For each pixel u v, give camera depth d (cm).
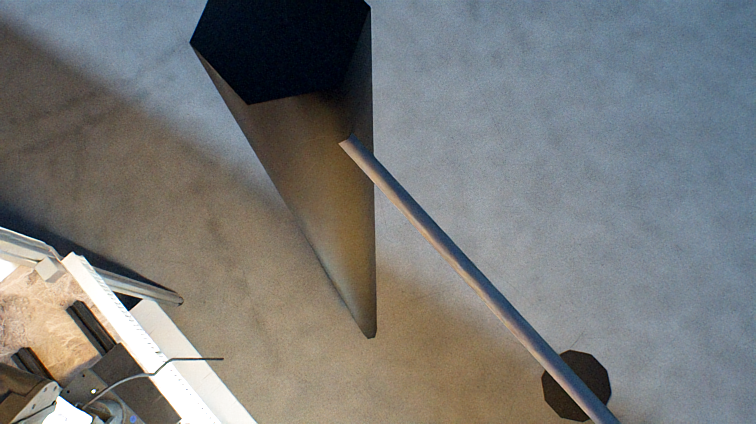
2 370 80.8
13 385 79.3
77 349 122.2
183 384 123.7
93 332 120.5
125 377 108.1
